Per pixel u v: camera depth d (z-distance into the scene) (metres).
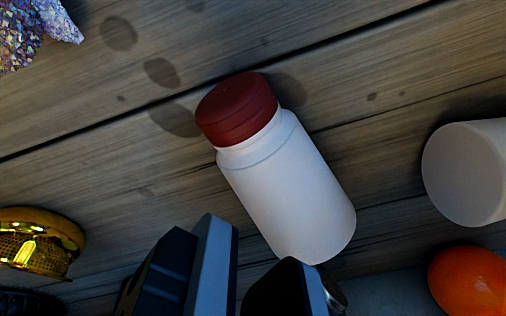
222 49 0.139
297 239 0.163
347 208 0.173
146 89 0.152
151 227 0.246
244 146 0.130
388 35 0.139
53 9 0.107
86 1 0.121
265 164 0.133
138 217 0.234
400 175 0.218
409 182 0.225
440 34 0.141
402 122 0.180
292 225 0.156
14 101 0.152
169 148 0.182
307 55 0.144
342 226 0.168
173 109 0.161
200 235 0.056
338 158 0.200
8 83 0.144
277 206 0.148
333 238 0.167
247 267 0.316
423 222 0.272
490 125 0.152
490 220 0.153
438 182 0.185
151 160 0.189
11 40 0.093
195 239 0.055
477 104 0.174
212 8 0.126
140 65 0.142
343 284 0.364
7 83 0.144
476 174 0.155
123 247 0.266
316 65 0.148
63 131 0.168
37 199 0.209
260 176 0.136
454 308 0.271
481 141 0.148
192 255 0.052
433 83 0.161
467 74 0.158
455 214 0.176
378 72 0.153
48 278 0.302
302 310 0.055
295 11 0.129
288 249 0.171
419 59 0.150
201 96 0.157
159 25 0.129
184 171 0.198
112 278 0.313
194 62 0.143
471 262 0.269
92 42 0.133
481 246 0.318
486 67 0.156
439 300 0.286
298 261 0.065
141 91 0.153
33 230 0.203
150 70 0.144
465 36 0.142
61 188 0.202
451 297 0.271
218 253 0.051
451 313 0.278
